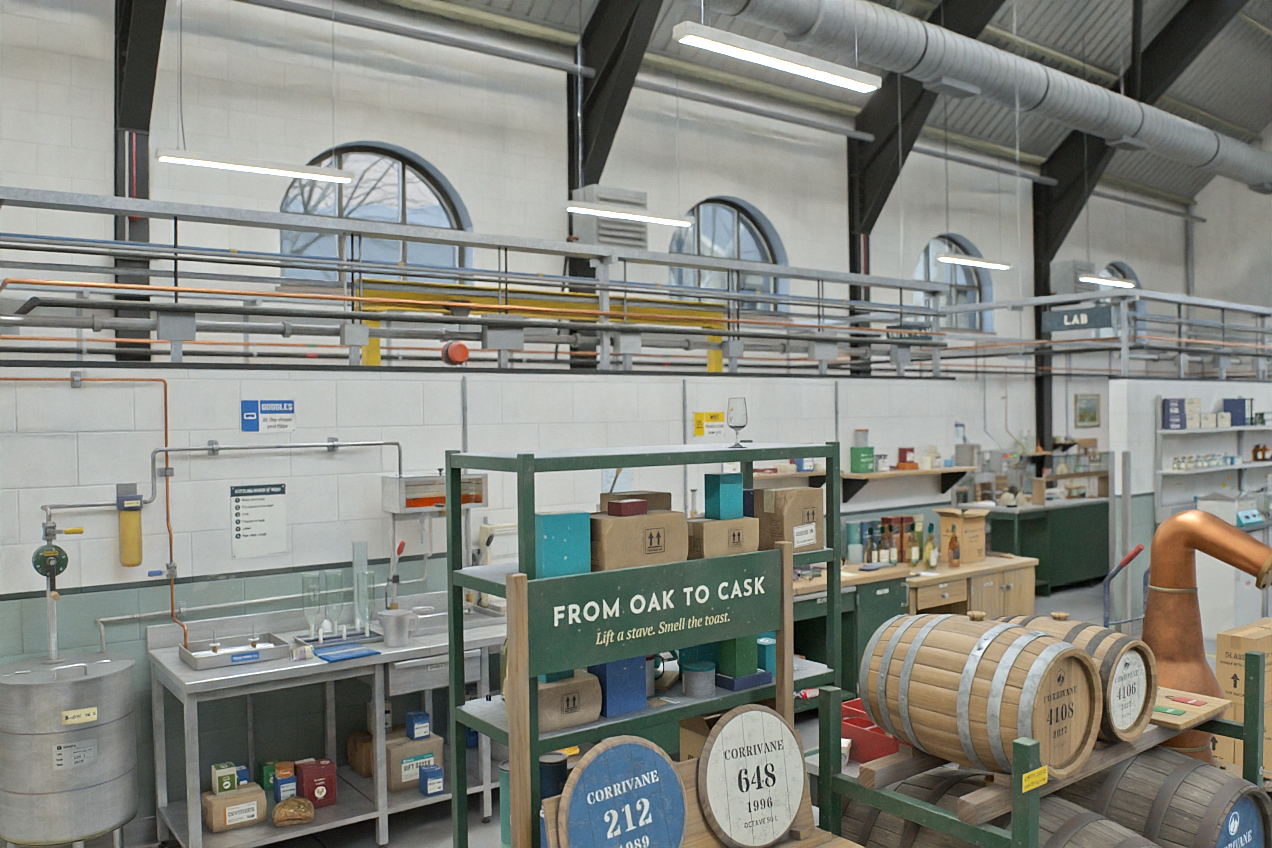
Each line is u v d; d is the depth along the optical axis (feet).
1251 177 44.691
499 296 17.879
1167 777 10.282
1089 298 27.206
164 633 14.260
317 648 14.062
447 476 9.754
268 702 15.275
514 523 17.558
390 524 15.707
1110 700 9.616
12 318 13.530
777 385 21.709
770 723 9.487
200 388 14.681
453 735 9.768
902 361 24.418
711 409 20.592
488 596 17.073
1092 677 9.171
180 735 14.505
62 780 11.835
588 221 30.121
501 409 17.694
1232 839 10.079
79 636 13.710
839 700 9.961
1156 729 10.512
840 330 38.110
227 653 13.172
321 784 14.127
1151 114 38.117
